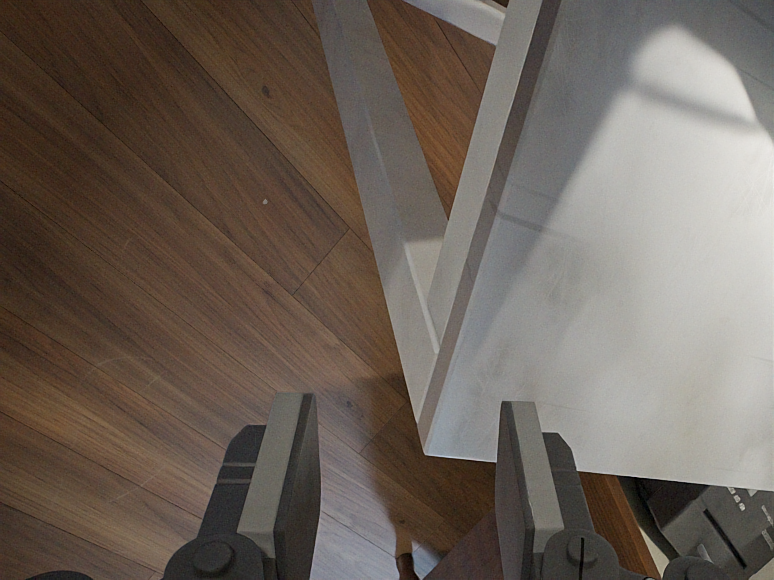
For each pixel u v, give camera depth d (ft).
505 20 0.812
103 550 3.880
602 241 0.865
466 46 3.147
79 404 3.362
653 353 1.014
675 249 0.920
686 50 0.766
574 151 0.781
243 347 3.534
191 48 2.741
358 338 3.770
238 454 0.387
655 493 3.924
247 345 3.536
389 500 4.536
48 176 2.791
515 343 0.901
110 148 2.821
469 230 0.868
